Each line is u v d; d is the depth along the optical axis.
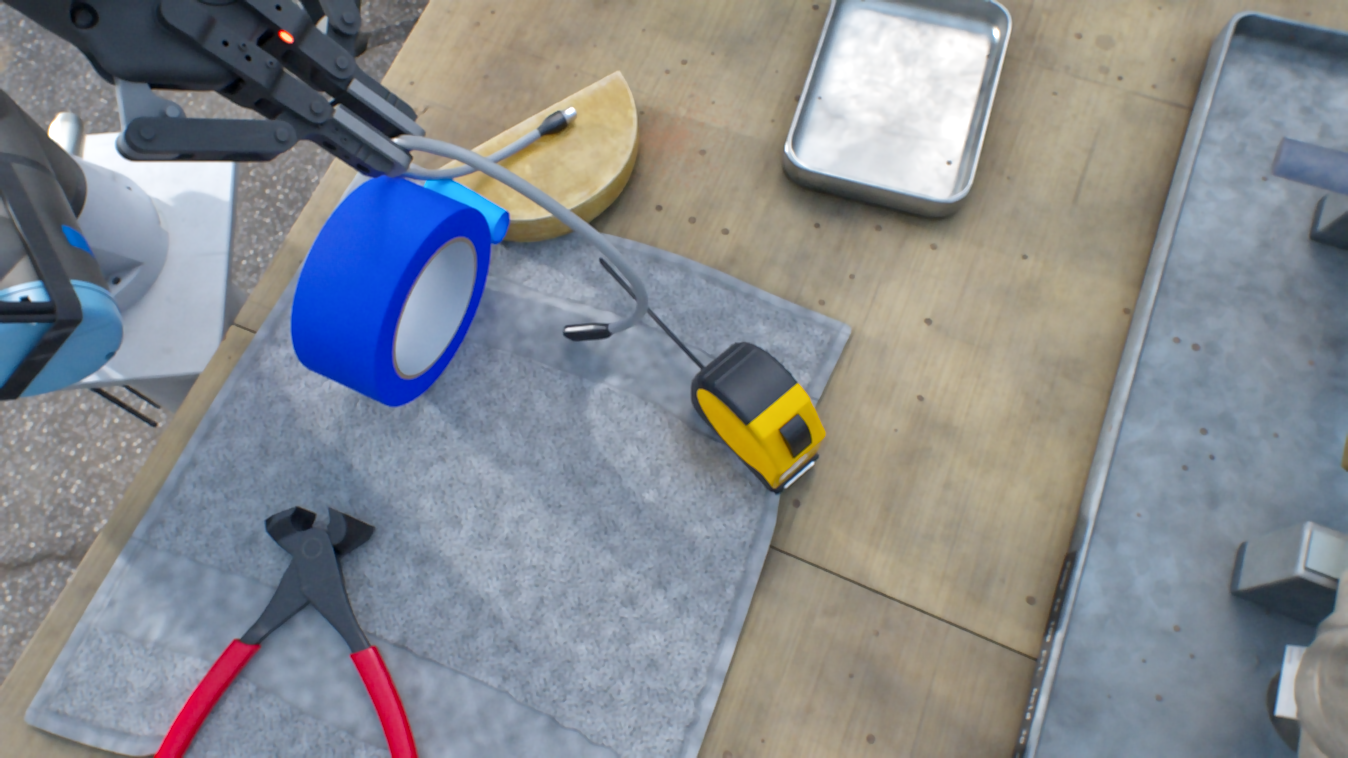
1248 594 0.495
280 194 1.634
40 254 0.570
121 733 0.507
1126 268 0.577
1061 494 0.531
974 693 0.497
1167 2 0.643
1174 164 0.600
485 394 0.564
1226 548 0.513
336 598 0.510
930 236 0.591
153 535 0.544
